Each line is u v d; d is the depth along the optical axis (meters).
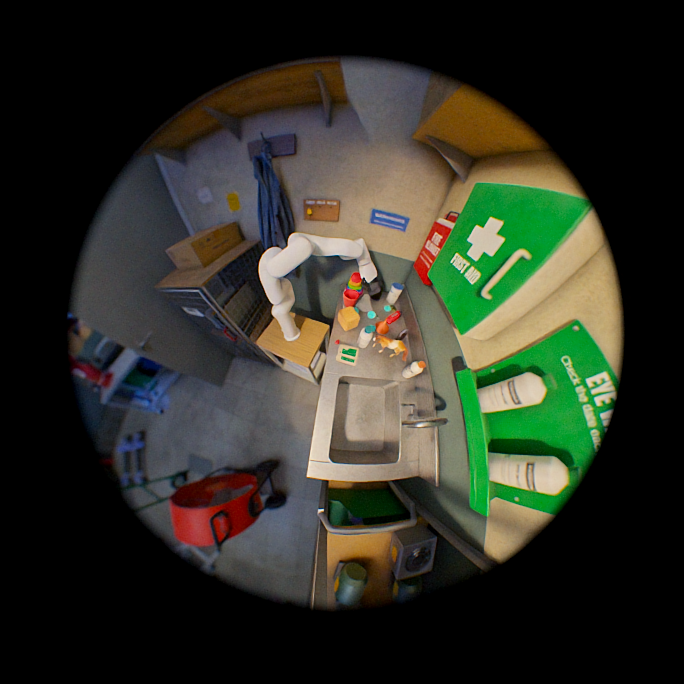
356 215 0.587
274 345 0.823
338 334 0.734
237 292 0.844
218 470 0.622
